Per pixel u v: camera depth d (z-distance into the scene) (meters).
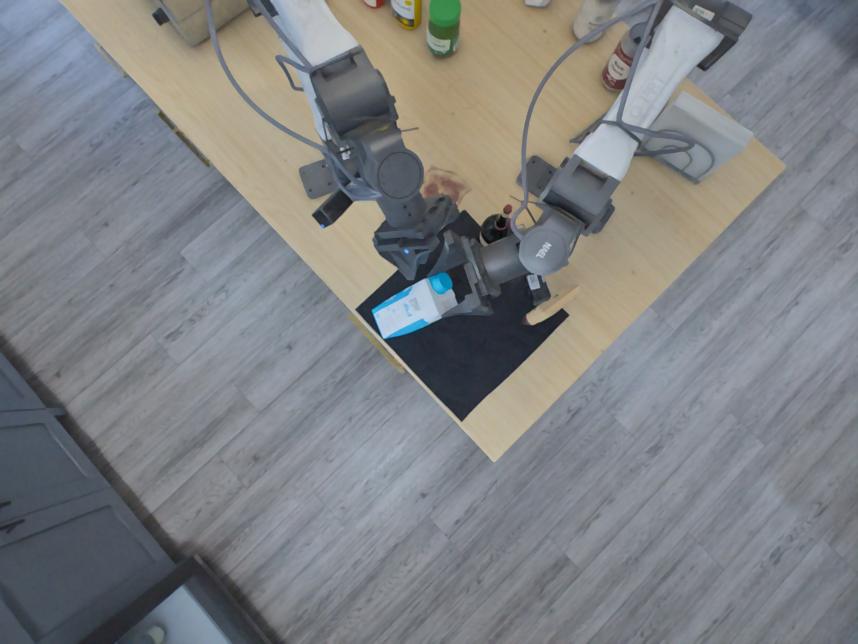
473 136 0.910
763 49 1.964
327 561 1.638
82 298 1.774
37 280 1.783
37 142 1.870
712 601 1.629
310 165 0.886
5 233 1.811
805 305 1.795
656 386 1.742
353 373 1.740
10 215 1.822
